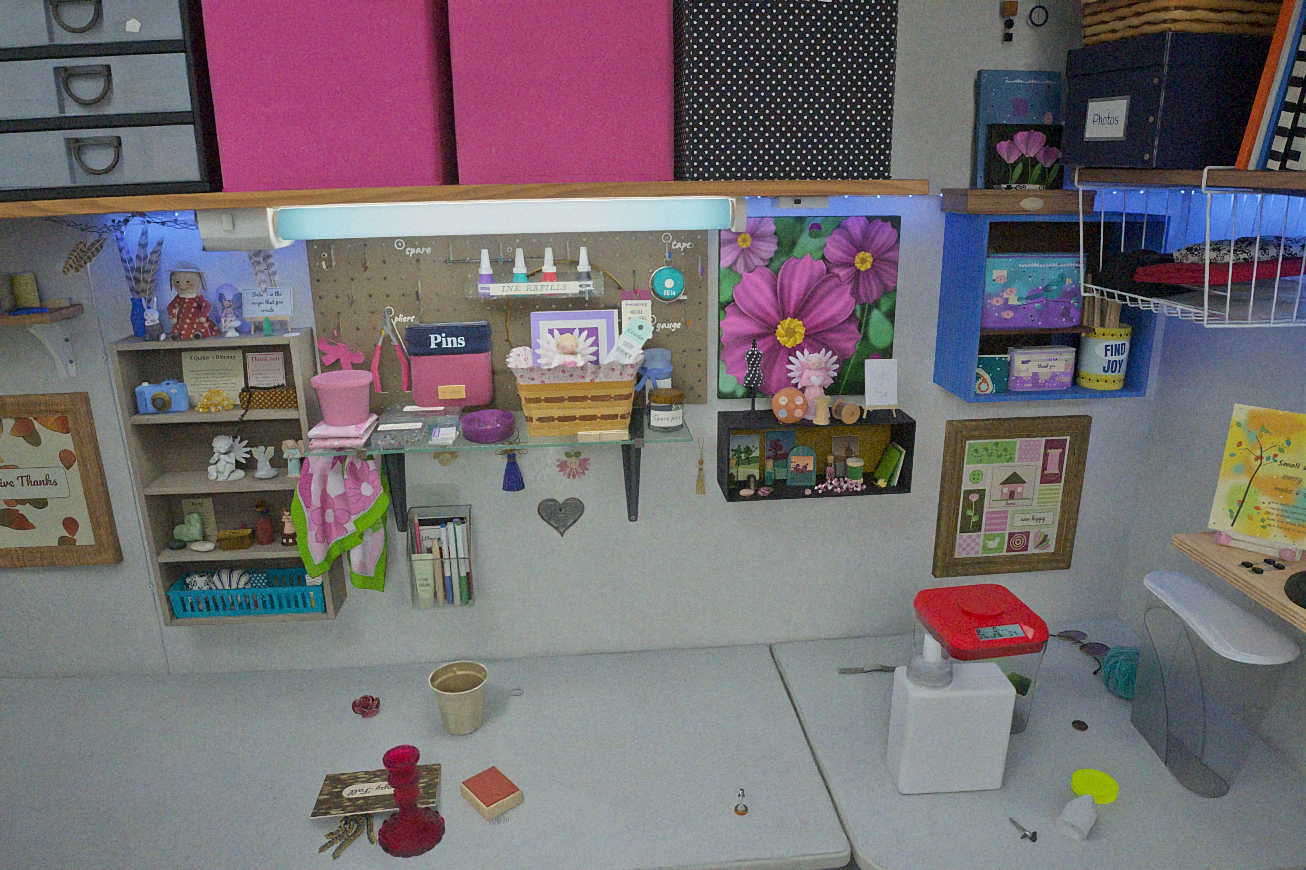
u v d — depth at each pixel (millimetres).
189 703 1389
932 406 1470
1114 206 1397
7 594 1413
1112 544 1585
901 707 1156
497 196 1027
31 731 1307
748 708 1374
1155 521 1513
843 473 1473
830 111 1036
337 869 1050
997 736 1145
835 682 1440
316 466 1274
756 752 1268
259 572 1409
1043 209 1282
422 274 1304
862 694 1405
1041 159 1303
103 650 1459
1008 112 1309
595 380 1220
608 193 1039
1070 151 1182
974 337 1294
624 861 1065
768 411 1431
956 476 1493
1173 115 991
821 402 1343
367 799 1151
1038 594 1601
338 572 1422
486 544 1467
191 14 950
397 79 983
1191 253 1099
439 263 1301
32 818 1120
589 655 1534
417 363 1281
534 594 1503
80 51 938
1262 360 1246
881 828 1111
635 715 1361
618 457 1444
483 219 1063
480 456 1421
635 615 1533
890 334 1406
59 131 1006
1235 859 1029
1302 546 1057
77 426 1326
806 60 1016
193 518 1381
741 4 993
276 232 1048
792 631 1573
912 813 1136
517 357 1281
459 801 1171
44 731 1308
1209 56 970
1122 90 1056
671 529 1491
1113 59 1065
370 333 1322
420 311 1320
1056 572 1591
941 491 1509
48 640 1444
